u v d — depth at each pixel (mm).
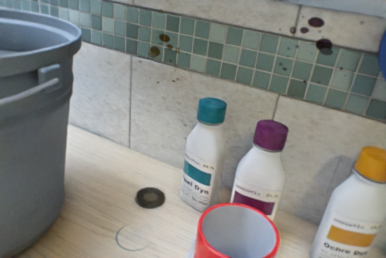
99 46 552
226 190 516
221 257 274
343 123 407
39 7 584
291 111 433
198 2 439
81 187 479
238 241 360
